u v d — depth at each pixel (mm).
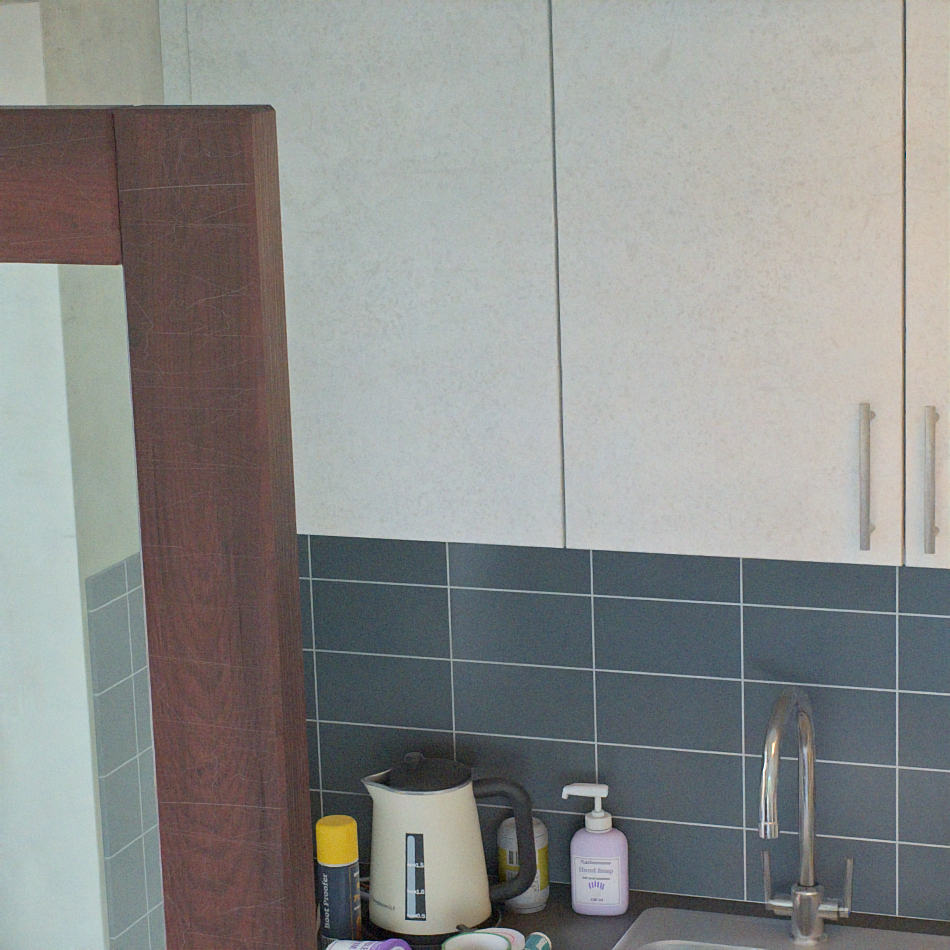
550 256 3156
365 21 3173
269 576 1958
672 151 3076
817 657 3496
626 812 3640
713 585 3525
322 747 3784
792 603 3492
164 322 1946
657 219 3100
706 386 3123
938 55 2947
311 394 3304
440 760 3512
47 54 3038
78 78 3109
